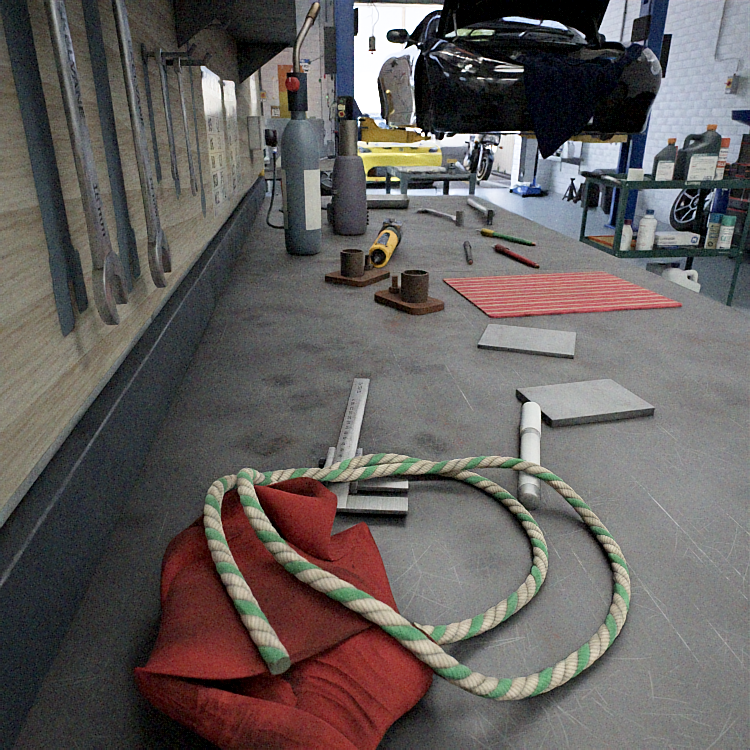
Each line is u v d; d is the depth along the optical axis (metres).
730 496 0.442
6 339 0.261
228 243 1.057
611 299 0.918
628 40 8.188
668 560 0.377
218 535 0.299
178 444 0.509
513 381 0.635
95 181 0.315
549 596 0.348
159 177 0.549
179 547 0.315
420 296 0.866
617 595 0.338
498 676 0.298
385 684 0.246
